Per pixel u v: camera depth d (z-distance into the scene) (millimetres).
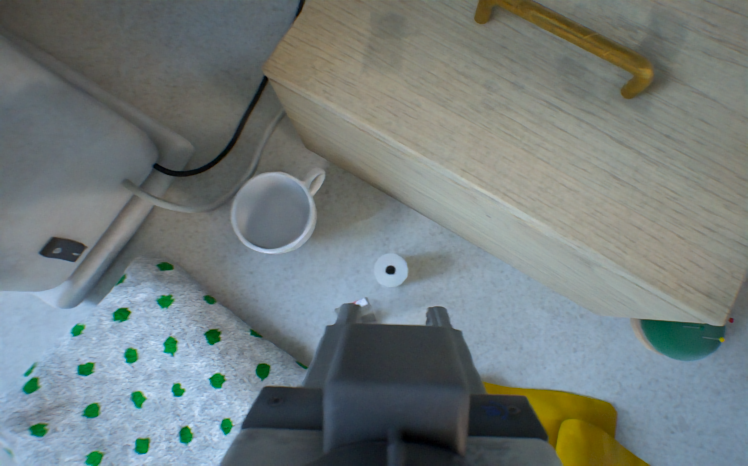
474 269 350
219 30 397
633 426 325
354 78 244
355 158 311
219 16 400
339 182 366
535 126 237
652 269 221
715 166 232
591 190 230
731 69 244
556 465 93
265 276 350
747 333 339
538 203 228
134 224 341
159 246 355
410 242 355
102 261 331
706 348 304
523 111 239
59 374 297
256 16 400
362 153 290
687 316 229
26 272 272
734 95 241
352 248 354
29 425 285
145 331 303
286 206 353
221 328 311
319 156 371
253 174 364
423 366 94
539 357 336
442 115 239
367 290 347
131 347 304
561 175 231
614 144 235
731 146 235
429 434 86
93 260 326
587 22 251
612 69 245
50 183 252
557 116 239
